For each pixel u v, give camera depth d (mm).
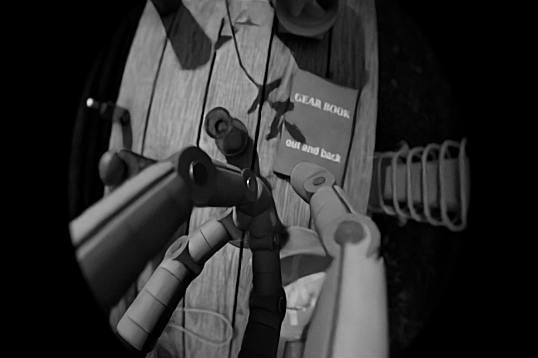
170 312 63
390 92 1049
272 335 68
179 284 70
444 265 949
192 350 340
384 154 651
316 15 292
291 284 324
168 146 337
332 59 329
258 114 335
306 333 263
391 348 1054
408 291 999
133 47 339
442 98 1036
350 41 328
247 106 333
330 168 316
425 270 997
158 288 63
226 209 94
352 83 328
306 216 332
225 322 337
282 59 331
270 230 92
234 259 336
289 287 323
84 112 787
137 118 339
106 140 1003
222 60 334
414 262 1050
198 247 82
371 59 327
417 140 1046
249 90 333
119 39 902
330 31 338
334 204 58
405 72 1045
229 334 337
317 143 317
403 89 1046
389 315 1055
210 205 59
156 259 340
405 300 1052
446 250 961
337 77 329
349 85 328
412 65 1039
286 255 252
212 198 57
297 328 275
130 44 1007
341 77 329
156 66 338
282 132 318
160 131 338
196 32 335
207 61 335
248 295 255
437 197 423
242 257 337
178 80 336
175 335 340
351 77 328
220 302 337
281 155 318
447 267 905
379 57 1050
